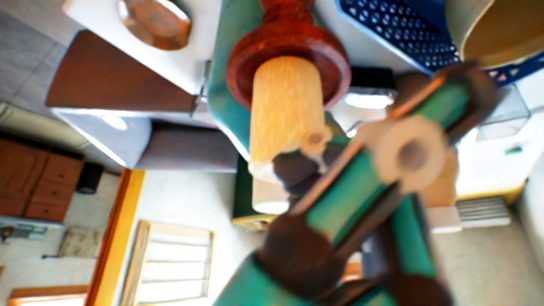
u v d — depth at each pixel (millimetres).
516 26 285
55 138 2652
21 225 2483
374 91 413
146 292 1568
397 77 466
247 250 2398
